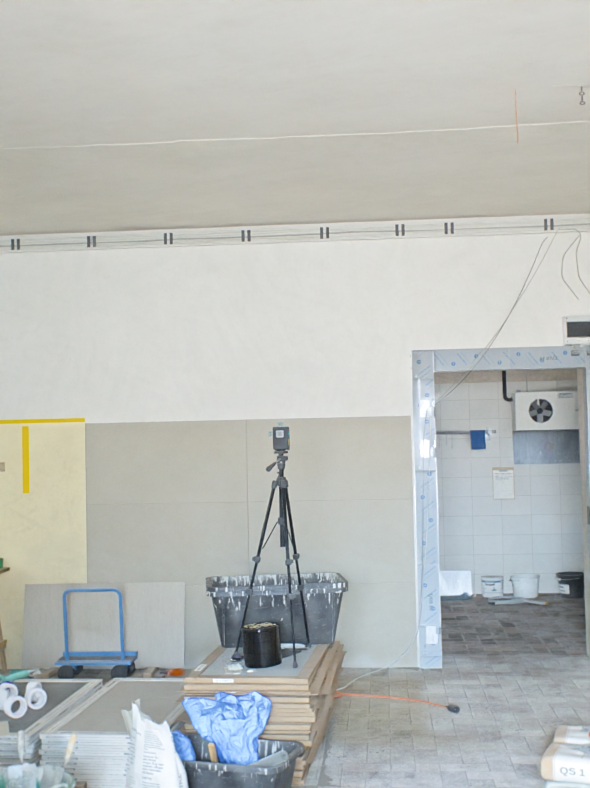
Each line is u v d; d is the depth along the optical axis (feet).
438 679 23.784
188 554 25.576
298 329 25.640
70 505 25.889
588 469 24.922
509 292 25.283
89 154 19.005
